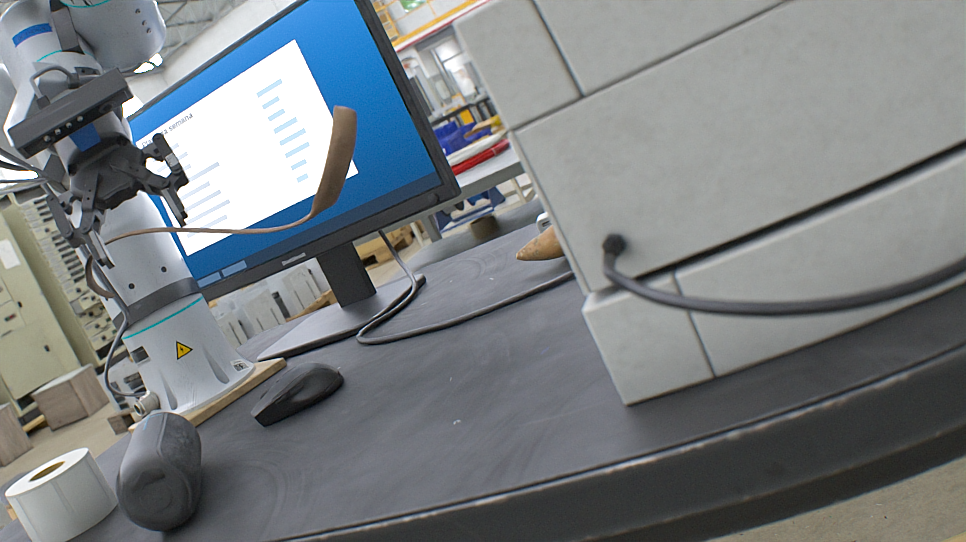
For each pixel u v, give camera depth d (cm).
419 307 107.4
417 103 103.7
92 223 82.7
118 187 83.9
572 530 46.1
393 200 107.9
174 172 83.2
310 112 111.8
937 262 38.5
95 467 85.8
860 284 41.1
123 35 93.9
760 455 39.7
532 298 84.6
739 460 40.3
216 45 3011.3
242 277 126.2
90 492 83.1
